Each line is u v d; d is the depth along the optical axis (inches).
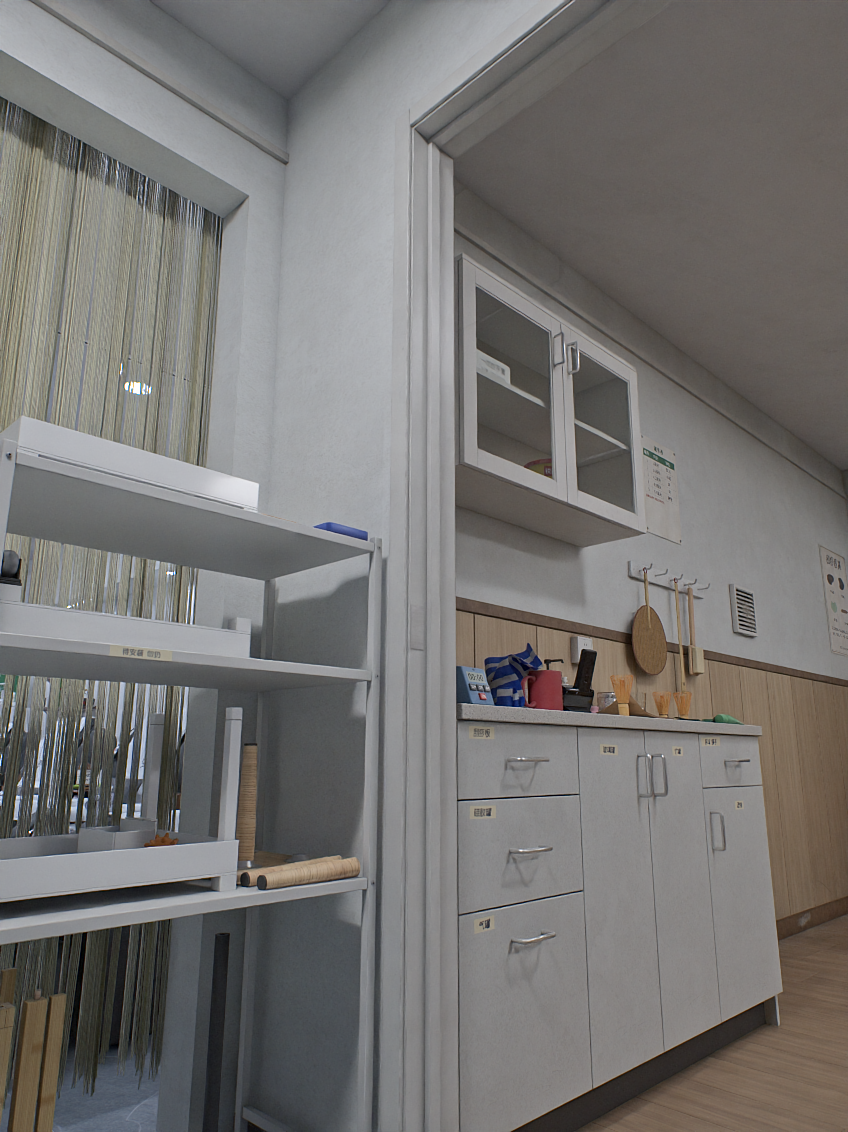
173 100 71.85
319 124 77.00
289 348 73.99
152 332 73.59
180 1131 58.48
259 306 75.05
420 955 51.69
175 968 62.69
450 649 58.56
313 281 72.96
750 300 128.14
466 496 87.38
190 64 73.91
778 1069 77.28
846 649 182.28
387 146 68.07
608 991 67.05
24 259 66.20
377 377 63.57
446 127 65.35
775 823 138.99
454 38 63.86
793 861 141.75
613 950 68.52
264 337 74.87
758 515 157.55
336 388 67.41
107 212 71.91
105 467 46.04
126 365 71.15
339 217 71.63
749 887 88.86
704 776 85.61
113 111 67.21
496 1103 55.65
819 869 149.61
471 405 79.63
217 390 74.39
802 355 145.52
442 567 59.40
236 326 73.83
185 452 73.55
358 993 53.42
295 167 78.97
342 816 57.60
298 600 66.12
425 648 56.68
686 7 78.60
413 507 58.19
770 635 151.87
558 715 67.40
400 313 62.19
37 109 66.57
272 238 77.62
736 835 88.70
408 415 59.74
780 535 164.49
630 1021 68.59
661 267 119.57
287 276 76.50
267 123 79.65
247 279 74.55
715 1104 69.35
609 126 93.11
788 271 120.59
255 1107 58.98
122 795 64.73
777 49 83.22
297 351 72.90
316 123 77.45
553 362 92.22
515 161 98.51
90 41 66.76
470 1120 53.67
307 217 75.67
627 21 56.28
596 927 67.32
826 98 89.33
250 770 52.48
